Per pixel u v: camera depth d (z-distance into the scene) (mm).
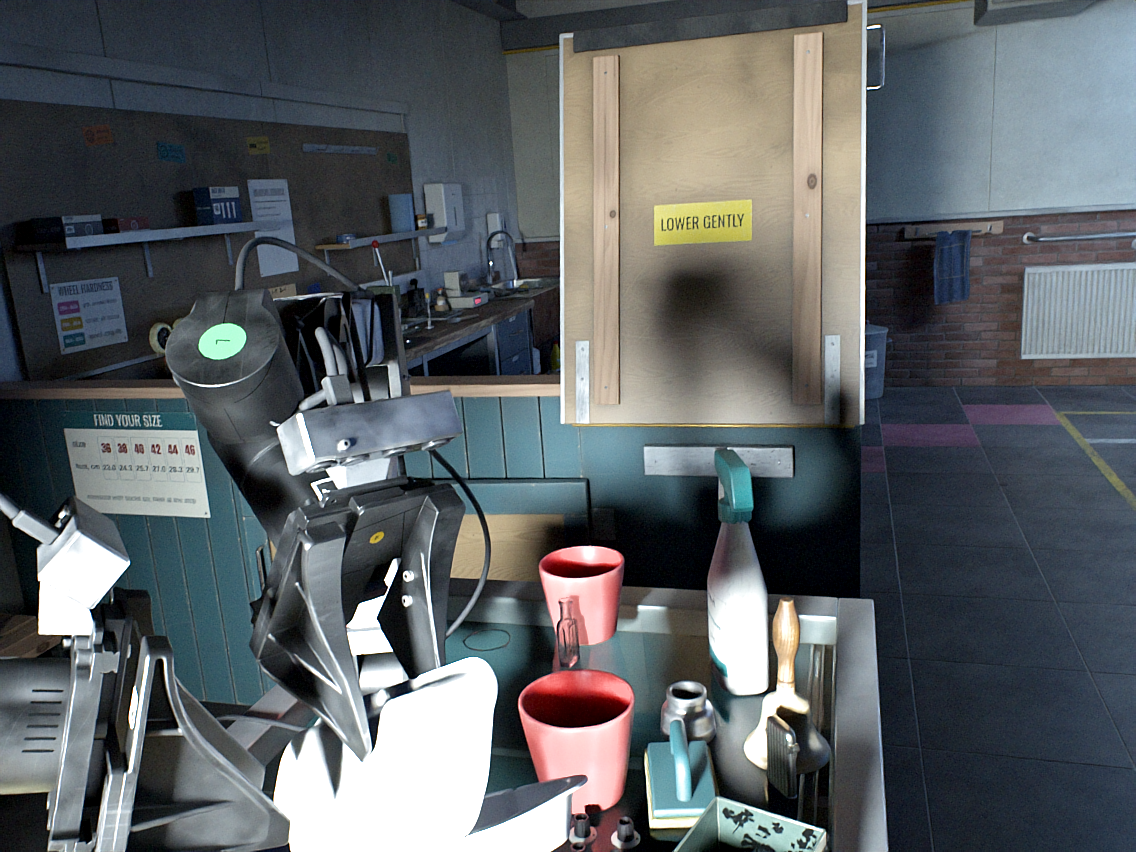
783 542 2238
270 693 1129
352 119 4903
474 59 6492
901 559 3794
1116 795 2329
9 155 2884
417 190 5616
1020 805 2314
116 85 3333
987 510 4262
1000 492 4480
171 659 405
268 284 4155
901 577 3629
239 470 535
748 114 2148
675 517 2297
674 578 2336
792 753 861
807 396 2107
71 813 407
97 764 431
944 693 2819
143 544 2778
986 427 5580
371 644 878
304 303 593
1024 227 6290
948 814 2298
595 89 2227
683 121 2189
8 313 2909
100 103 3263
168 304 3548
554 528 2344
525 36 6929
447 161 6059
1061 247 6260
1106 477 4588
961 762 2492
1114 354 6231
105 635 429
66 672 425
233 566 2709
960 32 6251
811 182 2095
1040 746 2539
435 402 499
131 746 402
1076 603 3328
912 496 4505
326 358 477
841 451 2150
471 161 6443
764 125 2139
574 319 2271
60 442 2769
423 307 5026
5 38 2902
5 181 2870
